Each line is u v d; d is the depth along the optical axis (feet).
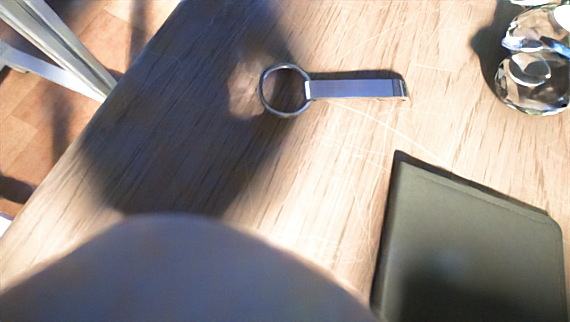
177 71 0.536
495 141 0.599
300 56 0.587
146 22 3.453
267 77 0.561
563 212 0.573
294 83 0.567
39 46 1.505
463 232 0.502
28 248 0.417
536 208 0.566
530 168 0.592
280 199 0.495
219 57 0.558
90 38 3.282
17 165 2.775
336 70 0.590
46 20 1.352
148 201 0.461
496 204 0.532
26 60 2.660
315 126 0.546
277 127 0.534
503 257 0.503
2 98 2.938
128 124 0.493
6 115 2.895
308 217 0.493
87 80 1.894
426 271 0.470
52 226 0.430
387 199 0.524
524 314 0.480
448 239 0.493
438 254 0.482
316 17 0.623
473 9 0.705
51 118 2.954
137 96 0.510
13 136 2.847
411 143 0.567
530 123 0.627
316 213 0.497
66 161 0.460
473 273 0.484
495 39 0.687
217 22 0.581
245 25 0.589
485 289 0.480
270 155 0.516
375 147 0.552
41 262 0.415
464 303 0.466
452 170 0.563
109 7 3.437
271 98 0.549
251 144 0.516
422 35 0.654
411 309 0.448
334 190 0.514
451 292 0.468
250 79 0.555
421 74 0.621
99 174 0.462
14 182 2.727
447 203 0.513
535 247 0.520
